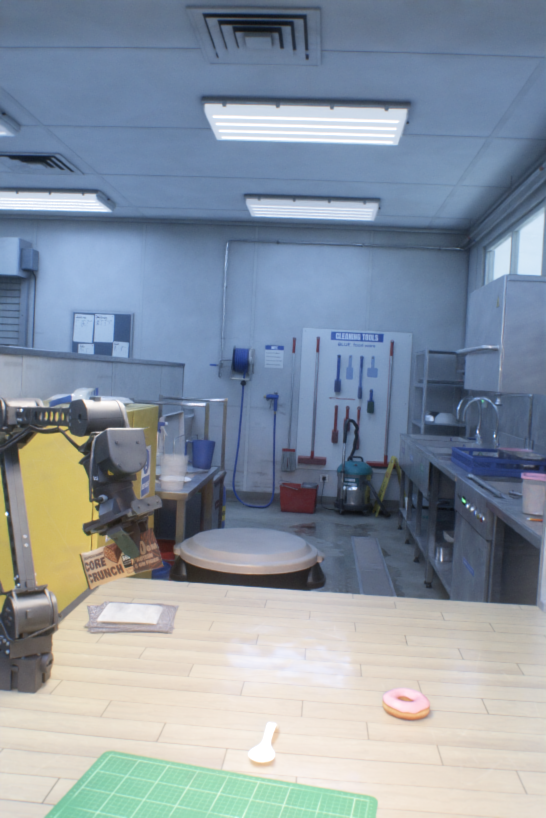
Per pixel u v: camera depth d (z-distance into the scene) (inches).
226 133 181.85
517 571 125.12
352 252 302.93
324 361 305.04
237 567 103.73
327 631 71.70
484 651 68.11
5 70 155.90
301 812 41.15
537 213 208.57
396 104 163.58
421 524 239.71
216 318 307.98
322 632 71.35
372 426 304.71
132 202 278.69
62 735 48.64
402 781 45.09
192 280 308.06
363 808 41.82
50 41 140.80
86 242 310.60
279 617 75.18
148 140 201.20
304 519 278.71
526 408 203.65
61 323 312.75
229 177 235.91
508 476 155.14
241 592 83.15
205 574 106.36
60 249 311.51
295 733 50.71
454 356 301.69
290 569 105.72
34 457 91.31
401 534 259.91
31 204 274.13
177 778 44.03
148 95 167.50
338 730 51.44
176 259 308.18
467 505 140.85
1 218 312.80
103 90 165.51
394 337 302.62
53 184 255.67
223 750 47.89
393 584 195.58
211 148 205.97
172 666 61.26
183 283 308.37
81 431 44.61
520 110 164.66
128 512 41.85
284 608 78.18
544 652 68.44
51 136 200.80
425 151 198.71
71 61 150.00
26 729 49.14
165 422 158.89
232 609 76.99
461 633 72.82
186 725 51.06
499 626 75.43
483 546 128.50
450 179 224.96
